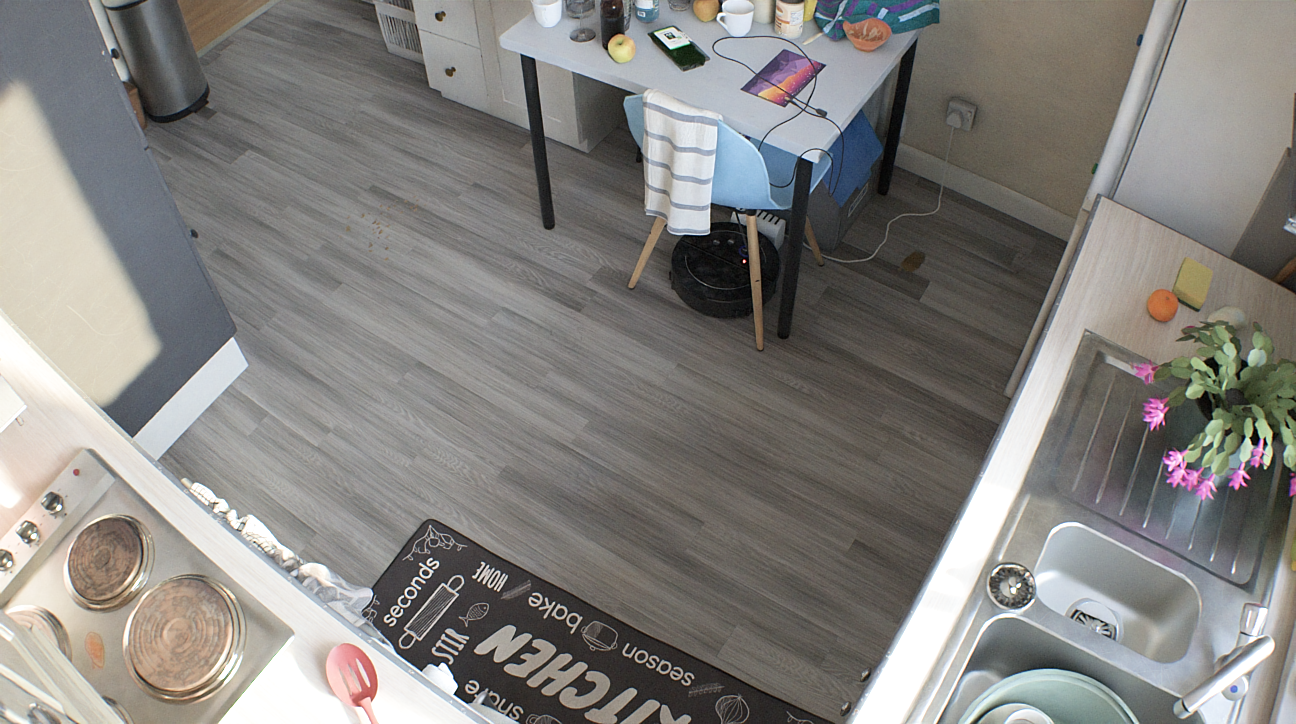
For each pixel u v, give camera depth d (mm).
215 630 1251
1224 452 1237
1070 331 1578
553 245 2997
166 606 1272
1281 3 1343
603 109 3211
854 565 2302
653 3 2413
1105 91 2514
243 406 2644
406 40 3590
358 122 3438
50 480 1434
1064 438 1441
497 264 2954
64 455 1467
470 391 2660
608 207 3096
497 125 3382
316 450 2548
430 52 3272
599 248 2983
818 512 2398
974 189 3064
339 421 2606
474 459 2523
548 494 2453
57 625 1258
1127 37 2345
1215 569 1283
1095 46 2432
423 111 3457
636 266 2810
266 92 3609
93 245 2037
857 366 2677
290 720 1194
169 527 1375
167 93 3429
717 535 2368
